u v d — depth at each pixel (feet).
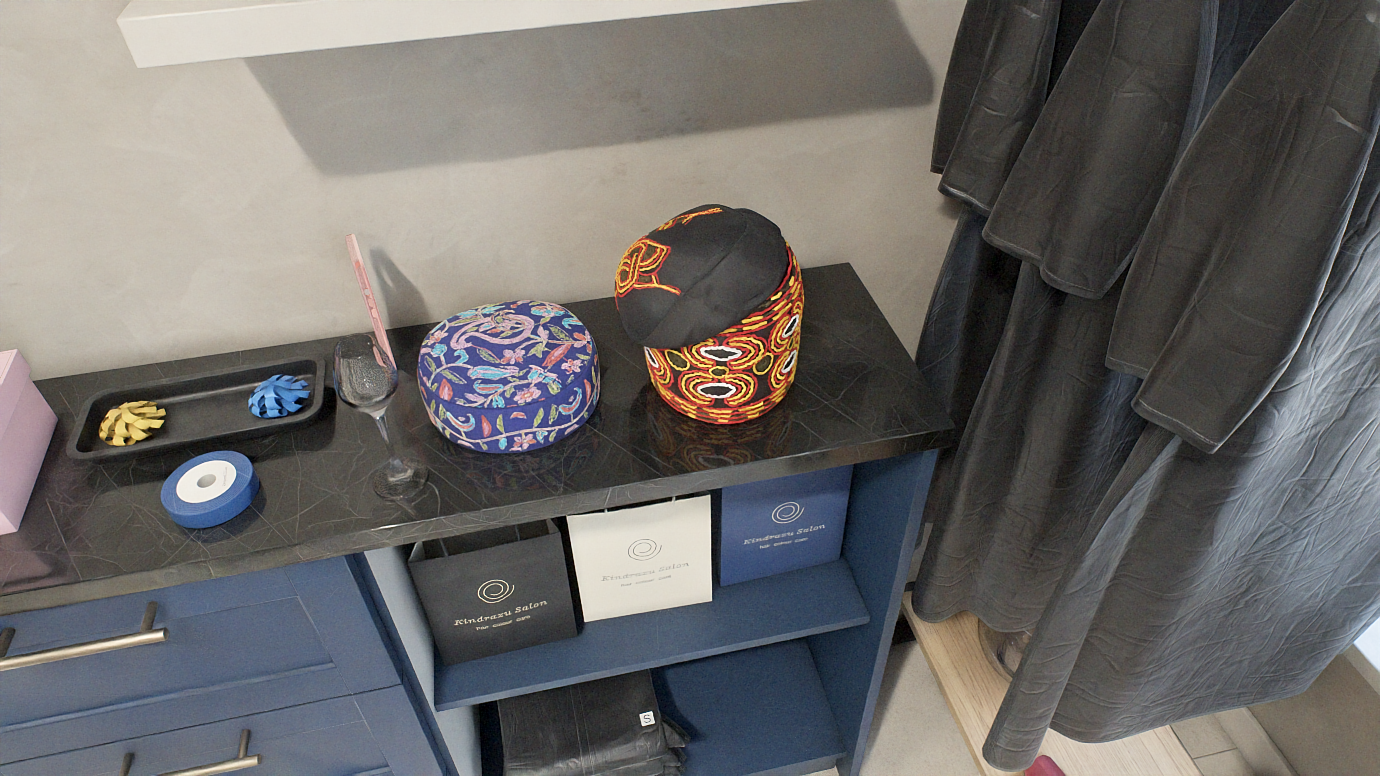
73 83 2.698
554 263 3.481
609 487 2.800
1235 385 1.950
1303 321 1.840
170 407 3.129
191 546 2.664
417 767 3.747
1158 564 2.745
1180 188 1.984
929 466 3.135
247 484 2.757
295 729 3.374
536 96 3.028
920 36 3.181
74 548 2.670
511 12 2.199
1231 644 3.250
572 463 2.882
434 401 2.864
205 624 2.907
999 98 2.673
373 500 2.784
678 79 3.095
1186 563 2.711
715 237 2.746
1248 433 2.332
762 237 2.845
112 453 2.862
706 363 2.802
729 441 2.938
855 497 3.899
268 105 2.861
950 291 3.281
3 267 3.026
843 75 3.217
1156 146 2.233
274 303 3.336
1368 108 1.624
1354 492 2.705
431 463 2.899
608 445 2.940
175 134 2.859
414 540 2.764
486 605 3.588
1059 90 2.379
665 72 3.069
